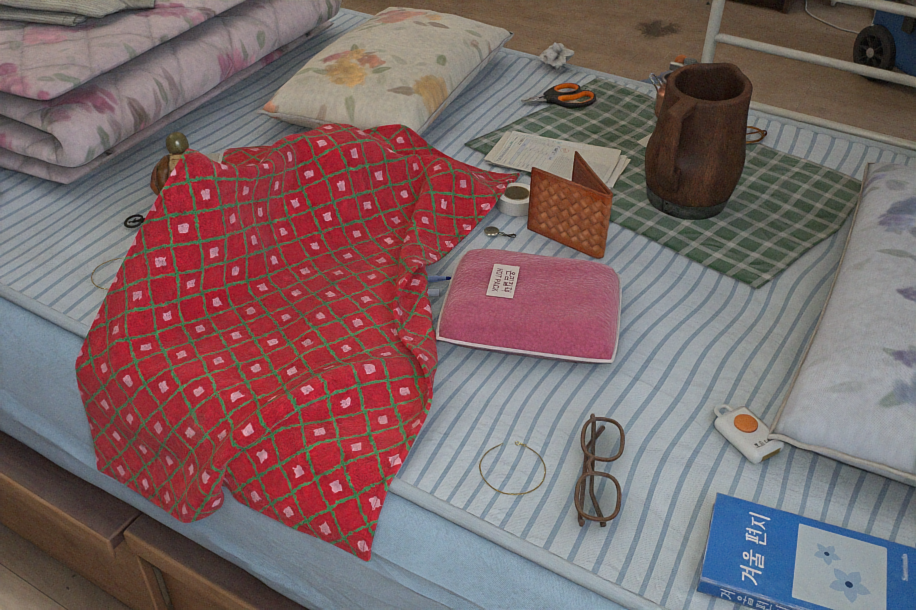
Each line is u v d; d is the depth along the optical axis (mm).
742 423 885
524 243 1157
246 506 951
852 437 807
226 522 998
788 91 2746
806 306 1064
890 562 761
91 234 1159
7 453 1223
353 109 1296
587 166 1126
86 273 1095
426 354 948
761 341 1014
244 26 1401
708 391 950
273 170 1080
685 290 1084
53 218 1187
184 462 952
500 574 796
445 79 1371
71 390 1030
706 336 1018
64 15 1265
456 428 902
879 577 749
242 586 1067
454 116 1426
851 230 1093
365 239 1146
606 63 2886
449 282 1091
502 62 1591
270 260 1084
